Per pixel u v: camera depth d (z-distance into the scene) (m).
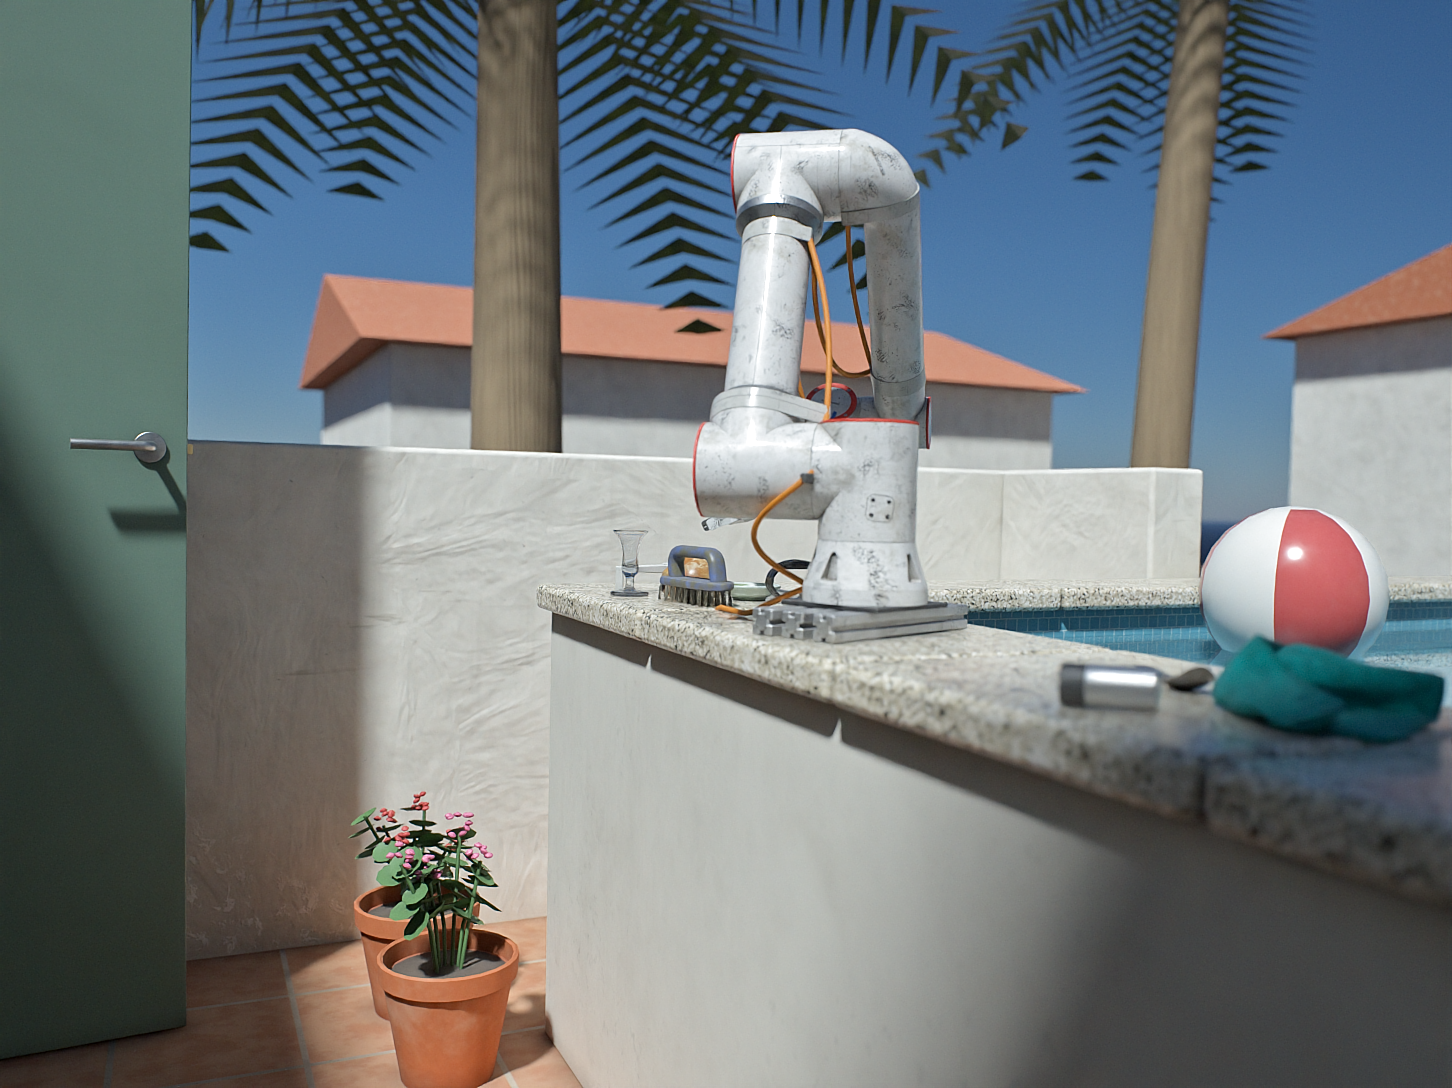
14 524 1.905
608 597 1.816
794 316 1.473
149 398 1.998
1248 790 0.689
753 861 1.342
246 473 2.391
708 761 1.458
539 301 4.133
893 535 1.358
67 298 1.929
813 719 1.217
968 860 0.976
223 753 2.396
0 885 1.917
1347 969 0.656
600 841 1.831
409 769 2.553
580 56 5.172
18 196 1.887
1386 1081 0.634
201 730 2.377
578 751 1.934
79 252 1.935
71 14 1.912
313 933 2.485
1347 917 0.657
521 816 2.662
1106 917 0.829
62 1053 1.974
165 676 2.030
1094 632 2.337
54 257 1.917
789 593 1.486
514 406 4.090
